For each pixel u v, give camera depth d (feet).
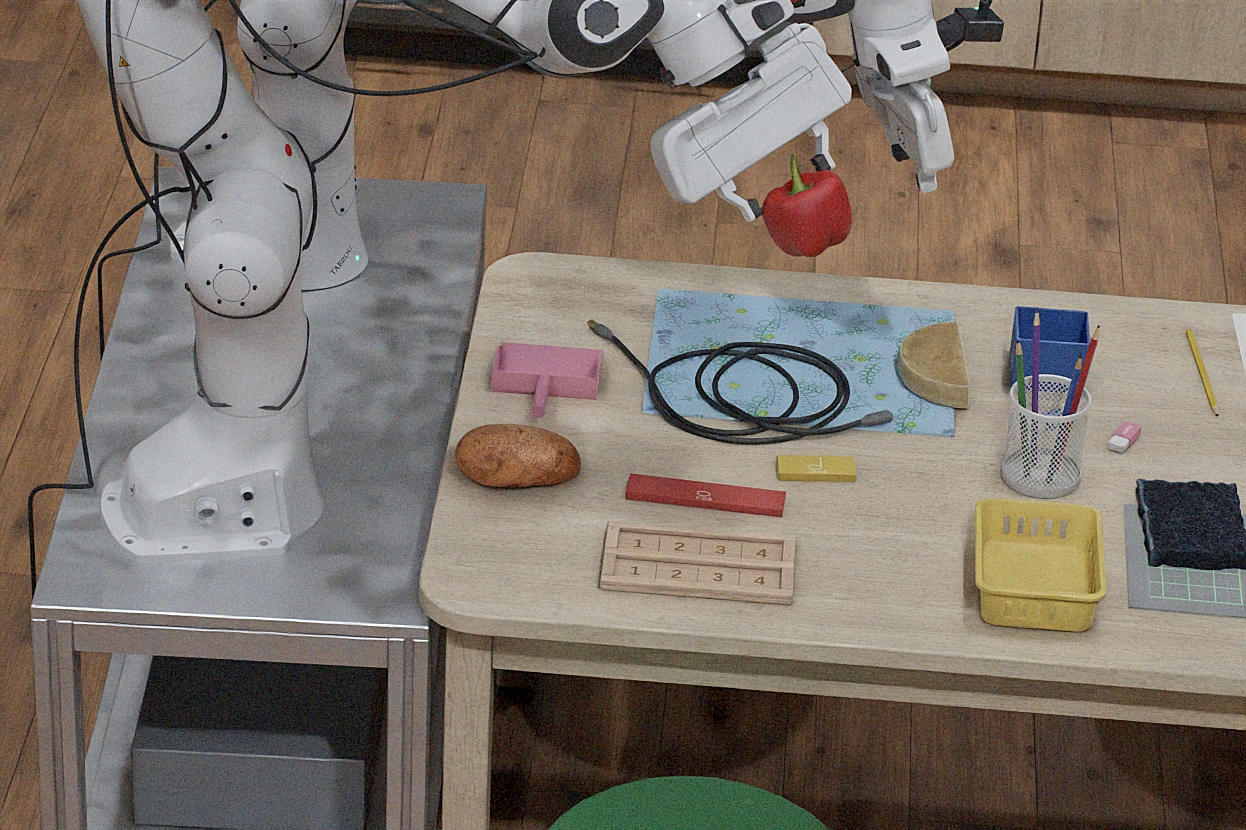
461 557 11.913
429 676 12.024
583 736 14.151
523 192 17.716
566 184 17.800
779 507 12.177
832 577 11.908
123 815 12.861
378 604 11.914
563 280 13.419
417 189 14.225
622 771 13.979
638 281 13.436
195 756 12.649
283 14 12.779
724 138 11.529
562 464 12.201
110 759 13.121
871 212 17.697
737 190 17.823
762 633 11.633
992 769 14.090
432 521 12.082
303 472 12.186
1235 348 13.218
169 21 11.286
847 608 11.767
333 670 13.066
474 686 11.918
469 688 11.923
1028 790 13.991
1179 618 11.801
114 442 12.645
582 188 17.774
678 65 11.468
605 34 11.296
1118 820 13.863
